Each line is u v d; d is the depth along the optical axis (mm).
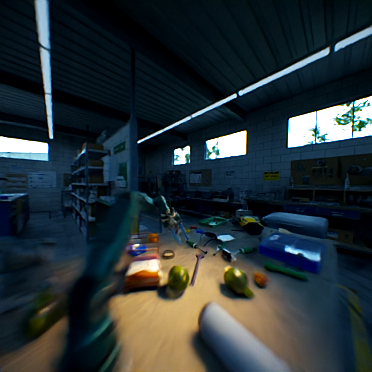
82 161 4062
